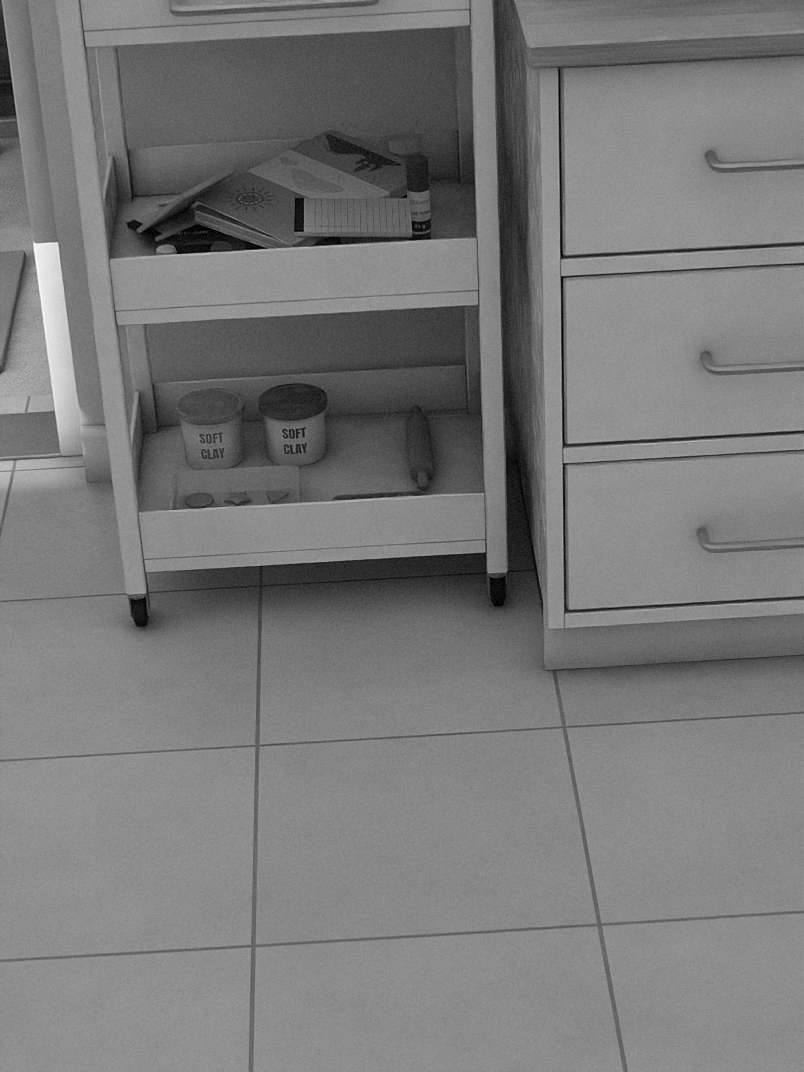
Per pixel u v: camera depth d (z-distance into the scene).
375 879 2.286
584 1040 2.074
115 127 2.715
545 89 2.214
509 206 2.730
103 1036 2.106
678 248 2.303
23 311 3.500
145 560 2.648
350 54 2.765
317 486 2.778
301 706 2.553
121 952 2.207
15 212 3.847
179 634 2.692
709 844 2.311
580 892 2.255
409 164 2.569
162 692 2.589
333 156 2.652
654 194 2.273
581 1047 2.067
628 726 2.493
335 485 2.779
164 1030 2.109
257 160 2.760
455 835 2.342
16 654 2.670
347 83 2.783
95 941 2.222
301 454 2.815
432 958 2.180
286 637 2.677
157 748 2.496
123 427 2.558
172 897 2.275
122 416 2.552
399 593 2.750
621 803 2.376
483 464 2.620
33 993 2.161
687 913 2.220
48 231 2.925
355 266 2.478
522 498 2.935
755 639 2.585
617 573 2.488
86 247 2.450
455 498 2.624
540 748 2.465
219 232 2.627
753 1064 2.038
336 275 2.482
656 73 2.211
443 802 2.390
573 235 2.291
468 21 2.349
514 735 2.488
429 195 2.594
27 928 2.243
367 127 2.812
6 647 2.684
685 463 2.425
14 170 4.016
